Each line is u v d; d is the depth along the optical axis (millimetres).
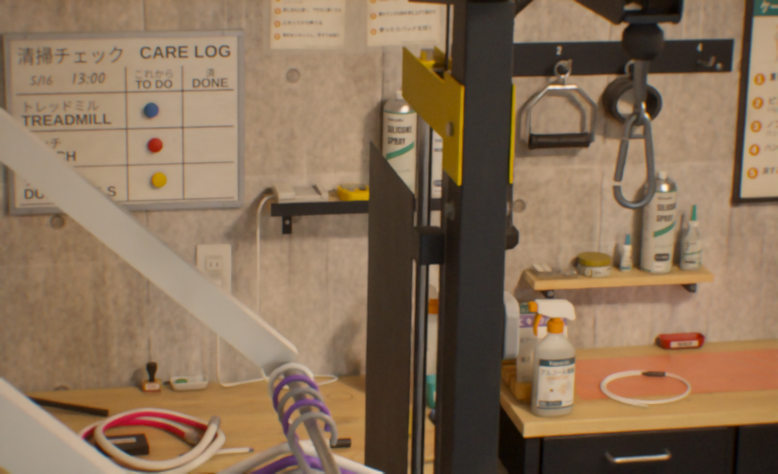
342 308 4050
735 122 4103
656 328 4201
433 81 2501
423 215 2693
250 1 3835
